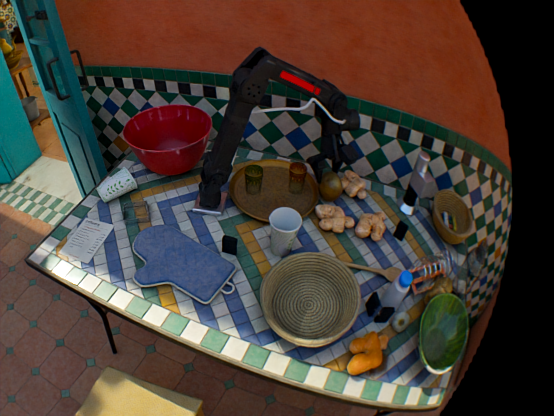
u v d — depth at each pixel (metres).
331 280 0.675
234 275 0.777
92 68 1.371
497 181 0.470
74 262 0.914
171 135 1.205
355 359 0.495
